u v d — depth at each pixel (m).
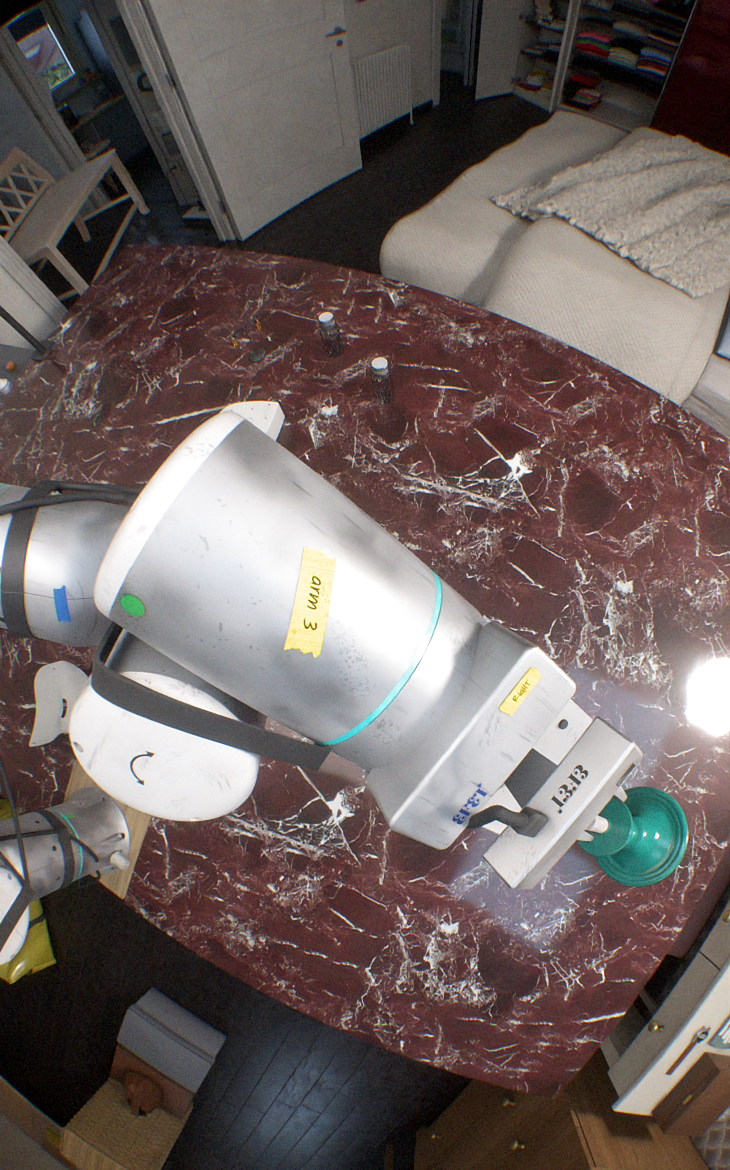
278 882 0.704
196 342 0.738
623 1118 0.906
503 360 0.737
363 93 1.216
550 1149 0.841
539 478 0.729
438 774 0.190
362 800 0.710
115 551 0.131
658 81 1.088
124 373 0.735
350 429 0.730
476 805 0.205
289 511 0.154
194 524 0.136
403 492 0.727
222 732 0.190
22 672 0.713
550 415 0.733
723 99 0.970
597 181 0.874
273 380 0.734
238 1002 1.527
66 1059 1.494
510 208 0.982
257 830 0.707
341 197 1.662
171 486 0.129
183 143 0.934
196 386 0.733
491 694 0.187
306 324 0.739
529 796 0.231
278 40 0.574
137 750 0.190
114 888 0.690
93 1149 0.914
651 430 0.734
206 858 0.704
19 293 0.887
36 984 1.511
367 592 0.173
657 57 0.871
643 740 0.715
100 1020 1.511
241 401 0.732
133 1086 1.214
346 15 0.620
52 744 0.709
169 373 0.735
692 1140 0.830
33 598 0.229
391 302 0.741
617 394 0.736
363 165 1.678
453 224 0.988
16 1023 1.495
